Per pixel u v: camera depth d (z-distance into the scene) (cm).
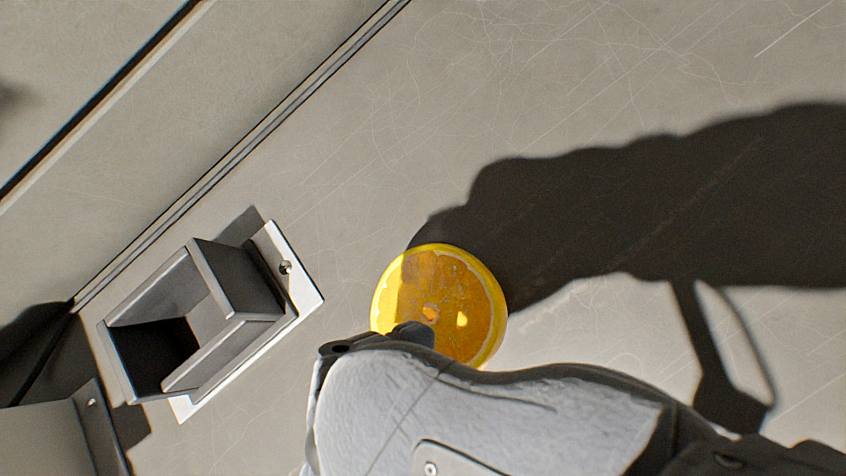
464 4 31.9
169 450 32.8
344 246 31.4
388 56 33.1
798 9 25.3
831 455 6.8
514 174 28.6
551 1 29.9
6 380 39.0
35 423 32.6
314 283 31.6
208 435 32.0
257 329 30.0
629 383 8.8
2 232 29.5
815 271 22.9
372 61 33.4
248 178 35.0
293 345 31.2
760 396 22.7
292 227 33.0
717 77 26.0
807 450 6.8
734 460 6.9
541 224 27.5
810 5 25.2
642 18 27.9
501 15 30.9
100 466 34.0
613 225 26.2
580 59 28.6
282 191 33.8
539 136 28.5
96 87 25.9
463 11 31.8
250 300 28.5
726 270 24.1
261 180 34.6
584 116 27.9
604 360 25.1
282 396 30.8
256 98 33.1
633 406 8.3
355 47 33.4
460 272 24.2
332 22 31.9
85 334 37.2
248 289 29.2
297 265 31.9
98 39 24.1
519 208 28.1
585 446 8.1
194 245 28.0
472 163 29.6
